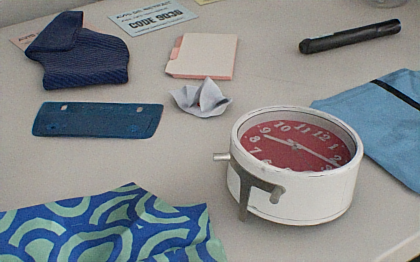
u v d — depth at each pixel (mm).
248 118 542
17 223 450
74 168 574
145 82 694
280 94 669
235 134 511
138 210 501
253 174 485
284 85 684
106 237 492
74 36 755
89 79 678
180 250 437
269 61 727
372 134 601
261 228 507
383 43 757
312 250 487
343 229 505
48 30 761
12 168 576
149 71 714
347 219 514
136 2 866
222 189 546
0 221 438
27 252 451
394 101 645
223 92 675
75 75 679
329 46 736
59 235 475
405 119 620
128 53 734
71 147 600
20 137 614
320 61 725
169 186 551
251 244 493
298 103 655
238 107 651
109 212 516
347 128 532
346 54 737
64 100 667
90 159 584
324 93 669
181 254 432
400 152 577
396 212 520
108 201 526
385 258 486
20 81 700
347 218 515
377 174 559
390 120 619
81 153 592
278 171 471
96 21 820
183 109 646
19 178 564
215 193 542
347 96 654
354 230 504
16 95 676
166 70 704
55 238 472
